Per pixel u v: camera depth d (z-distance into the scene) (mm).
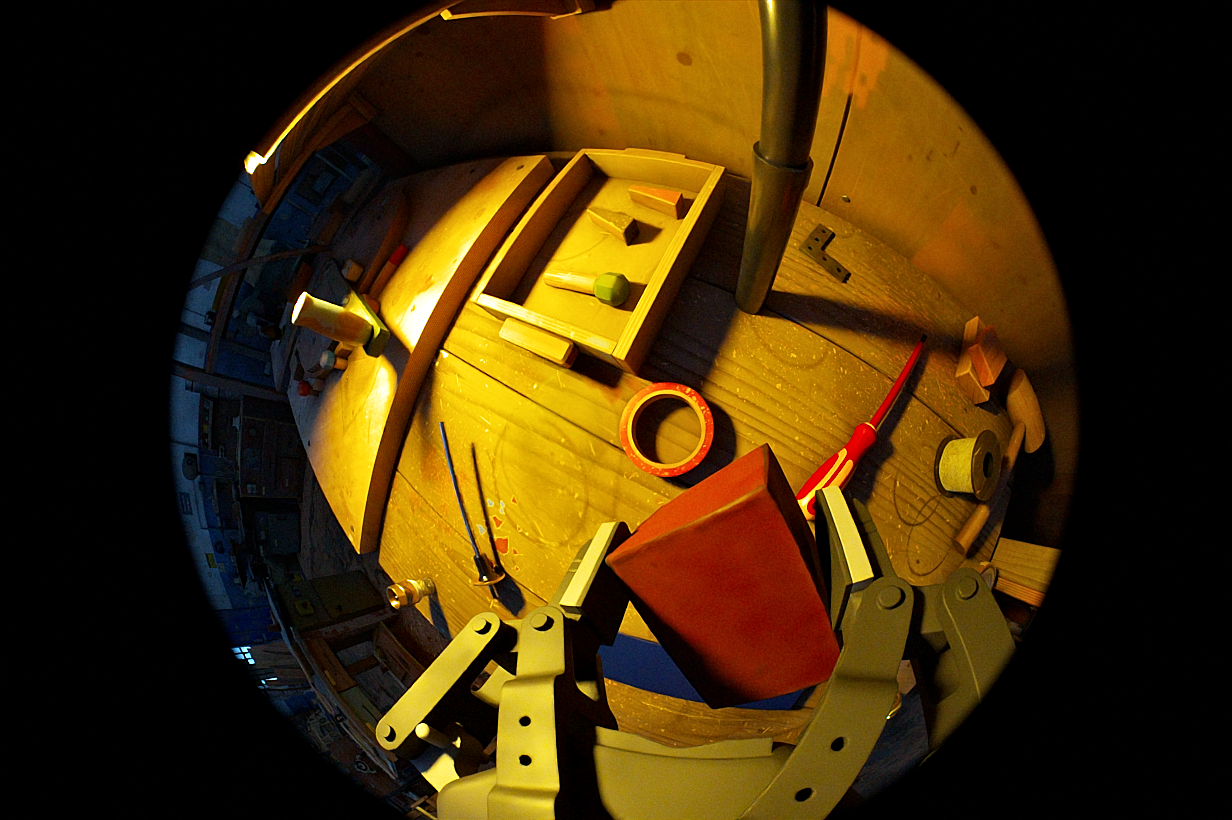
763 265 195
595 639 69
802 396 258
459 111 301
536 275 329
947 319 215
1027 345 123
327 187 1156
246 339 1032
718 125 244
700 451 255
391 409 326
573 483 296
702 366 283
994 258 110
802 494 227
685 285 297
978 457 140
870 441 215
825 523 65
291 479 1605
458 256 329
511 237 291
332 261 368
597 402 301
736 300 276
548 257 329
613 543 89
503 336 285
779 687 60
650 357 295
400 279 360
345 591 1135
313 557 1691
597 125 314
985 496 130
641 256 302
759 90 162
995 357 146
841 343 253
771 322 273
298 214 1038
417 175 435
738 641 66
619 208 318
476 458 326
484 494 318
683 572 71
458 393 343
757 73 139
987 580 120
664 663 245
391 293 361
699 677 71
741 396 272
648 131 300
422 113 292
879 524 221
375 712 509
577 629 65
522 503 306
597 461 294
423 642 1224
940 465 201
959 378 200
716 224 298
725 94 189
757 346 273
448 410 344
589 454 296
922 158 106
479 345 345
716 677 69
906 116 74
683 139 294
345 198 488
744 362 275
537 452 309
